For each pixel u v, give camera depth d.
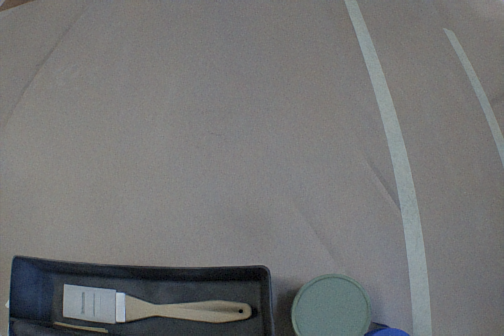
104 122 0.618
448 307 0.459
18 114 0.630
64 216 0.523
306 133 0.614
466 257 0.501
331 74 0.686
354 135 0.615
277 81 0.672
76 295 0.435
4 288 0.445
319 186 0.564
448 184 0.571
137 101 0.643
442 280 0.483
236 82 0.668
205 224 0.529
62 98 0.649
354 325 0.389
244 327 0.449
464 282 0.479
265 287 0.434
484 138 0.626
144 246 0.507
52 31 0.769
